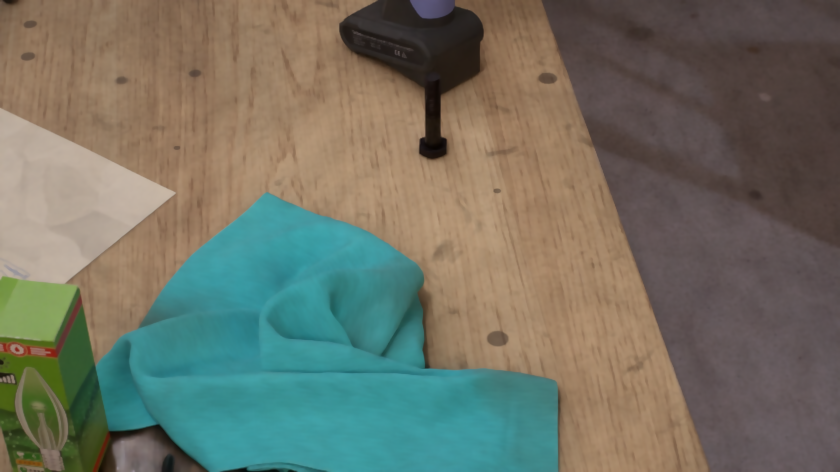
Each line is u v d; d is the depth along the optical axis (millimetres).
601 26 2604
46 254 928
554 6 2648
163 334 847
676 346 2065
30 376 741
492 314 889
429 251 928
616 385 848
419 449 801
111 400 838
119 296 902
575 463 809
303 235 921
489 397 828
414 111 1027
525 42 1083
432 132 981
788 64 2521
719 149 2364
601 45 2564
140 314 891
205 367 848
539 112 1025
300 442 799
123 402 839
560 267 917
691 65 2521
